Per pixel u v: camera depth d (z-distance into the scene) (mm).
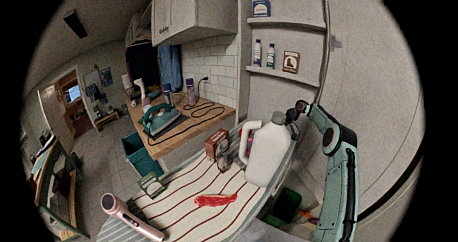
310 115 326
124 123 2515
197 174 428
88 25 501
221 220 282
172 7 423
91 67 1680
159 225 246
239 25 452
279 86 586
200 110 878
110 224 185
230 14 485
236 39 619
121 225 202
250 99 758
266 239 274
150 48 1240
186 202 329
